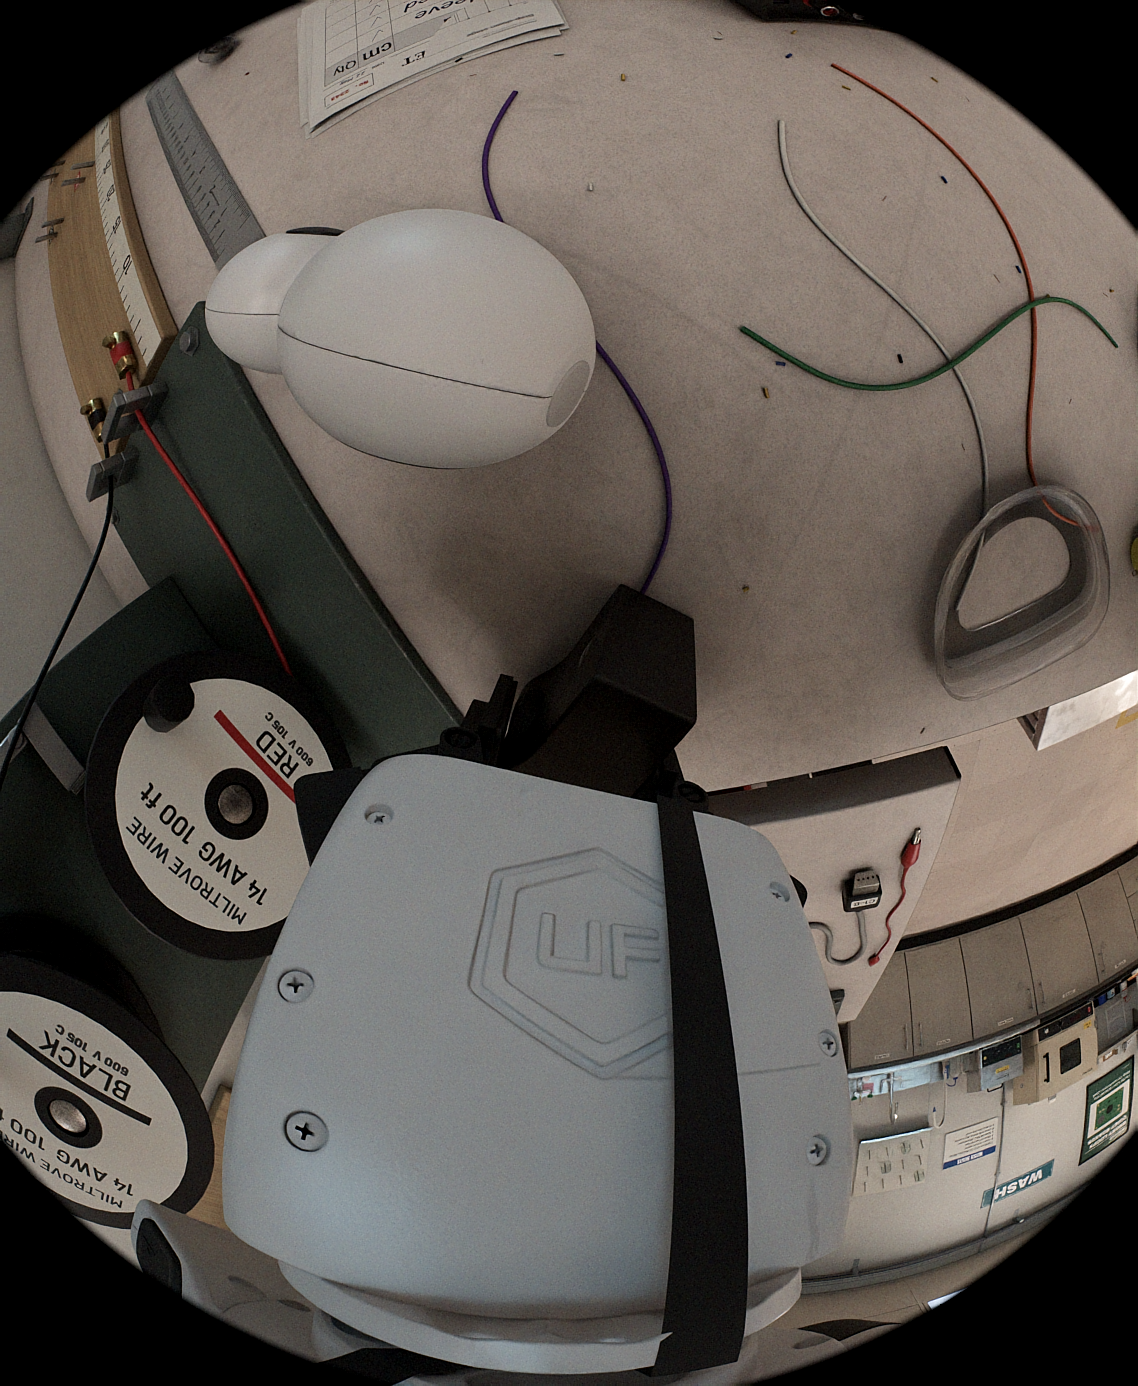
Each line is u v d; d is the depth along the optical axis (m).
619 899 0.069
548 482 0.143
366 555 0.179
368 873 0.060
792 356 0.097
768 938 0.066
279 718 0.191
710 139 0.055
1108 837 1.061
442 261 0.052
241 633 0.223
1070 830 1.118
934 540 0.117
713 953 0.056
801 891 0.106
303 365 0.063
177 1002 0.139
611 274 0.095
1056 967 1.033
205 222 0.073
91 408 0.120
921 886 0.246
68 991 0.056
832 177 0.052
